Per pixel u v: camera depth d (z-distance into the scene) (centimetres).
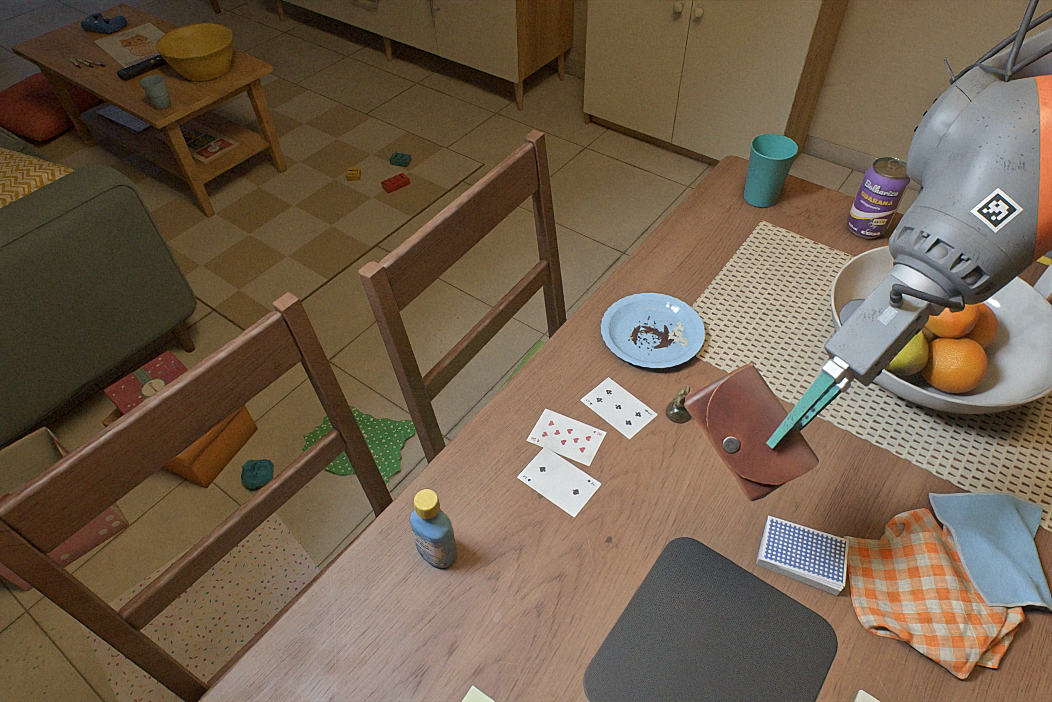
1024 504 81.6
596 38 250.2
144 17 259.2
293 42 334.9
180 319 189.1
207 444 167.1
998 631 70.4
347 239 234.7
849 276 97.3
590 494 84.0
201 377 81.1
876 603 74.4
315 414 187.1
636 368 97.1
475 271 223.5
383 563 78.9
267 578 156.8
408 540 80.7
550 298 135.0
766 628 73.1
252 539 163.2
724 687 69.3
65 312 161.5
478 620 74.4
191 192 254.4
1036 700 68.1
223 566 158.9
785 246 113.4
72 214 153.8
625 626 73.5
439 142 274.0
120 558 160.8
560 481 85.3
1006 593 73.7
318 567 158.3
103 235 160.5
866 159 250.2
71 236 154.6
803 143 259.5
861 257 97.5
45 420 187.7
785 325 101.8
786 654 71.3
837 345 60.3
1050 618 73.2
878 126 241.2
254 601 153.4
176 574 89.7
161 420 79.2
